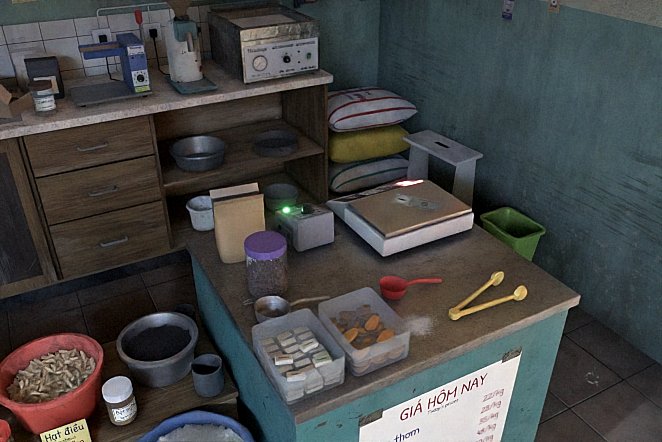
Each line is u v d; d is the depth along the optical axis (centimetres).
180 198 338.7
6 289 260.0
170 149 290.8
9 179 239.7
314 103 308.1
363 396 119.3
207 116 328.0
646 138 220.3
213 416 141.9
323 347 122.5
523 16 257.2
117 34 263.3
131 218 273.3
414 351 126.6
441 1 301.6
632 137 225.3
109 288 284.1
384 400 126.0
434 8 307.8
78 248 267.5
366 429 127.5
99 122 247.1
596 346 248.6
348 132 333.2
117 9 283.0
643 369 237.5
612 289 251.4
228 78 284.8
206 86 266.0
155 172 268.7
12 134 231.3
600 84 231.9
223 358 162.2
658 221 224.4
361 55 359.7
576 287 269.1
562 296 142.7
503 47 272.0
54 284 275.1
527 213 285.0
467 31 290.3
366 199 168.2
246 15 298.1
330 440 123.2
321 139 311.5
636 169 227.2
